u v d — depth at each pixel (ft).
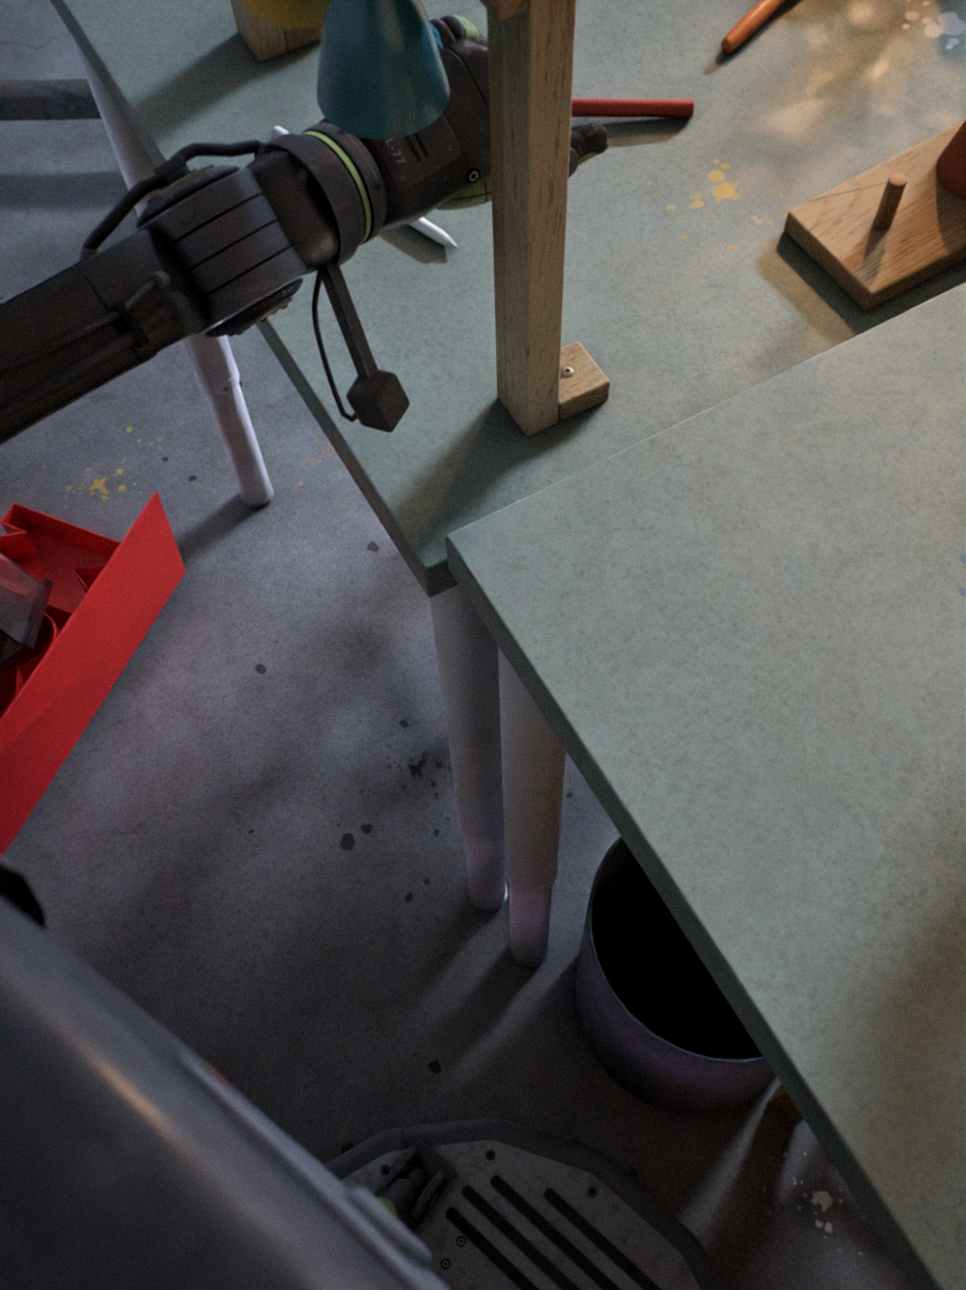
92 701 5.177
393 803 5.097
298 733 5.257
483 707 3.216
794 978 1.905
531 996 4.718
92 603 4.839
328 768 5.177
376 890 4.926
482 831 4.034
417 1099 4.559
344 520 5.766
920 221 2.766
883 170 2.841
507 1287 3.545
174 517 5.793
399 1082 4.588
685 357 2.677
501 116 1.994
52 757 5.031
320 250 2.072
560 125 1.952
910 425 2.391
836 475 2.342
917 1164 1.785
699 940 1.983
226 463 5.934
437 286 2.790
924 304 2.531
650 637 2.189
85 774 5.195
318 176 2.019
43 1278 0.417
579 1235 3.599
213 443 5.991
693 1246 3.586
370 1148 3.720
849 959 1.917
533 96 1.880
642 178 2.929
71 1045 0.456
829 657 2.162
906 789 2.044
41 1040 0.455
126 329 1.887
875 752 2.076
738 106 3.029
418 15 1.797
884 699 2.121
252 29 3.062
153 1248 0.420
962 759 2.067
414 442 2.589
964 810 2.026
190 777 5.175
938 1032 1.866
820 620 2.197
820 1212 4.366
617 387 2.644
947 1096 1.825
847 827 2.016
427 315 2.751
